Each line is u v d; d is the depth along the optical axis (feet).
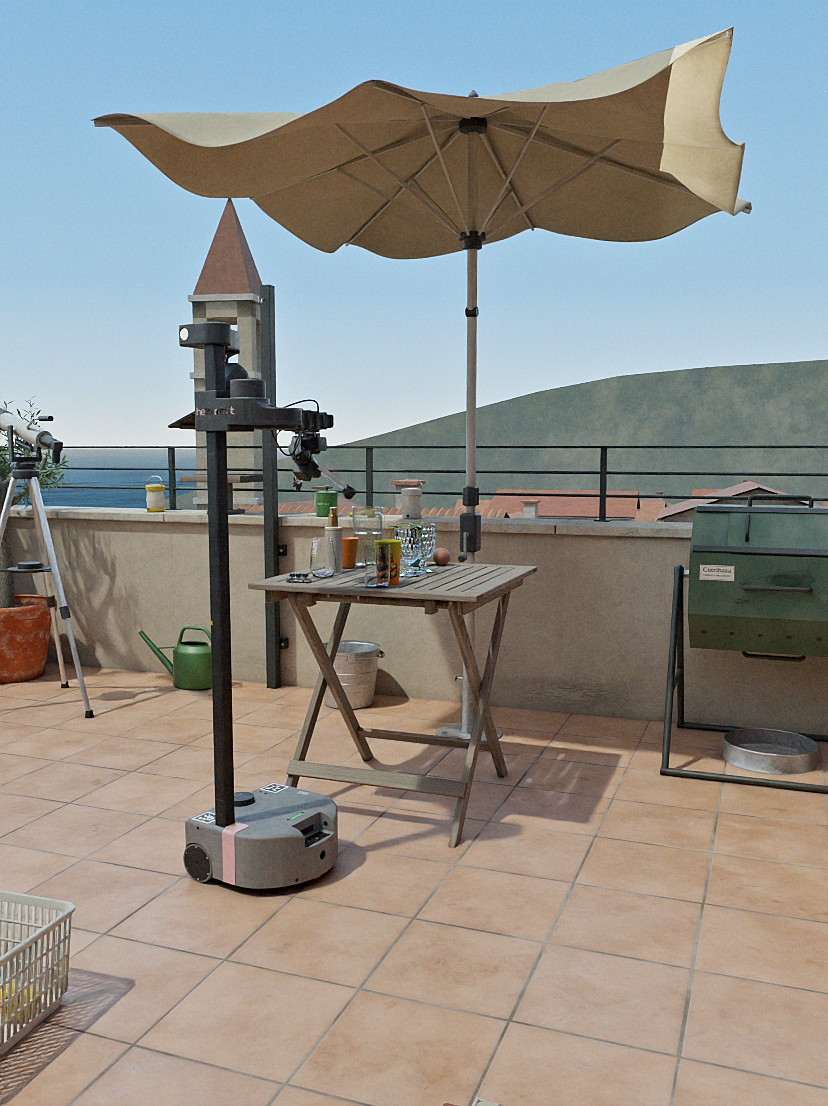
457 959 6.877
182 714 13.244
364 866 8.412
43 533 13.150
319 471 9.037
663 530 12.562
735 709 12.572
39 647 15.223
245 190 11.731
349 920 7.447
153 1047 5.862
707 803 9.917
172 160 10.611
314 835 8.206
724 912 7.579
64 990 6.480
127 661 15.914
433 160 12.529
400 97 9.550
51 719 12.995
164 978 6.628
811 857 8.603
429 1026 6.078
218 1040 5.932
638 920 7.449
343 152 11.597
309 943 7.099
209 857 8.003
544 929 7.308
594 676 13.184
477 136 11.477
